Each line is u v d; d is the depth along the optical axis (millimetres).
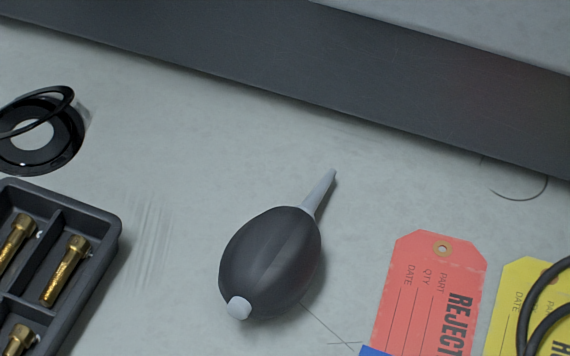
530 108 596
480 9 530
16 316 571
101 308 582
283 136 673
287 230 563
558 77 570
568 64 535
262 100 693
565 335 580
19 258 597
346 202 639
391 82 623
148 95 692
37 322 568
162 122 677
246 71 664
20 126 670
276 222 566
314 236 576
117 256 606
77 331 571
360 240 621
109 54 717
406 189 648
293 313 586
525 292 599
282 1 605
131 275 598
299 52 633
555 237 628
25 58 712
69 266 584
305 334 577
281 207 586
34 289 583
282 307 556
